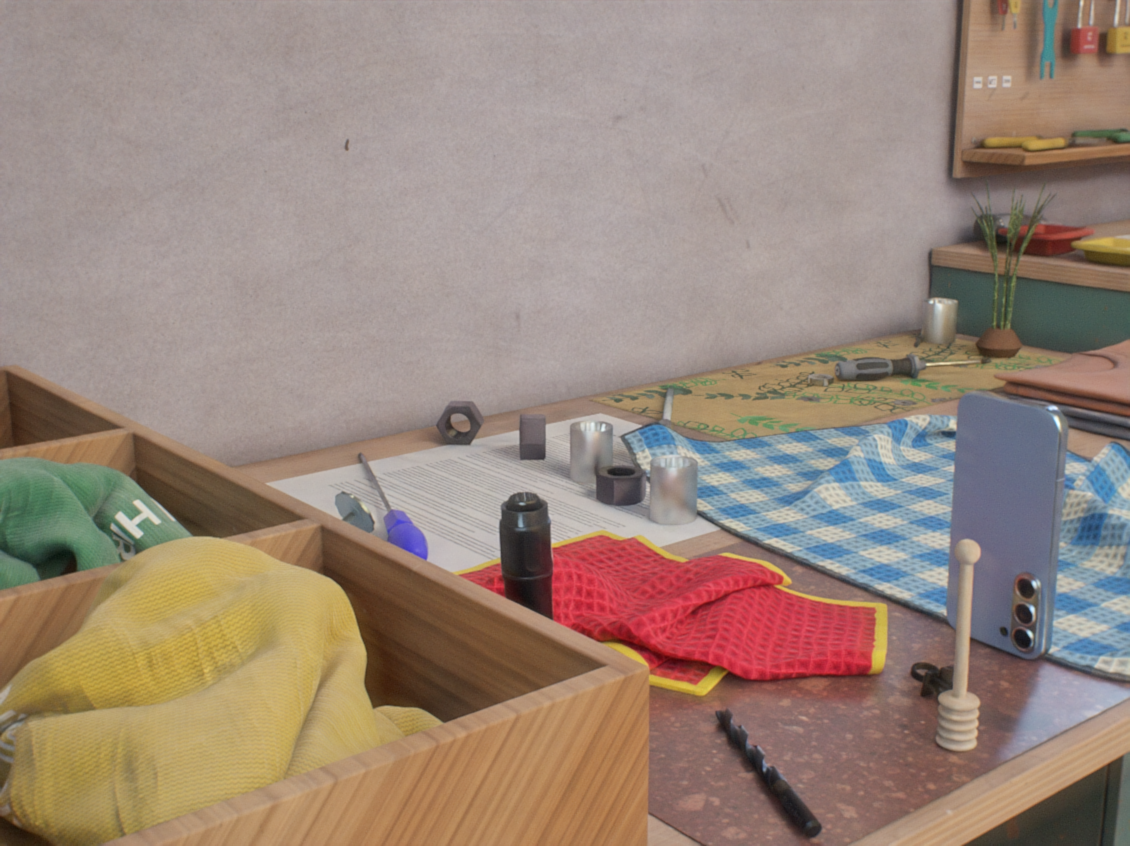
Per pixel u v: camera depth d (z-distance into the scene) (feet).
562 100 4.589
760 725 2.510
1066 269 5.445
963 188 5.994
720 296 5.211
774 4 5.093
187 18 3.769
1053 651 2.785
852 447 4.200
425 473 3.997
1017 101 5.990
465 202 4.434
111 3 3.635
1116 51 6.205
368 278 4.270
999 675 2.701
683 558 3.297
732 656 2.675
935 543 3.386
